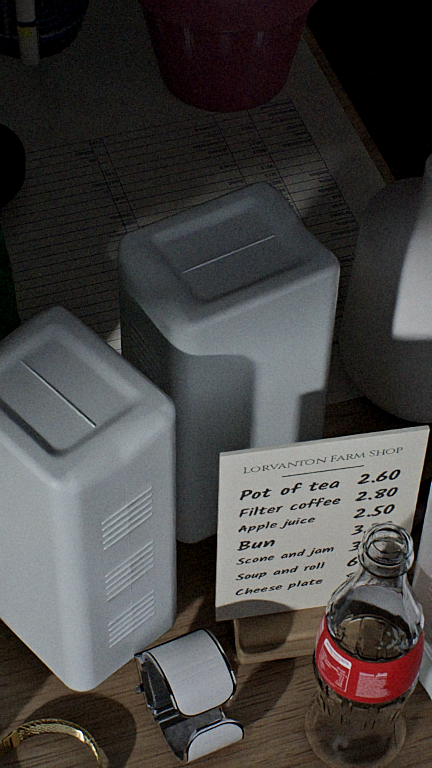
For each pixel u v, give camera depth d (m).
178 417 0.836
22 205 1.128
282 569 0.872
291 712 0.890
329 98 1.201
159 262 0.809
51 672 0.903
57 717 0.886
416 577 0.847
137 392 0.758
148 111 1.189
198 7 1.088
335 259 0.815
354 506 0.840
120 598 0.819
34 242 1.106
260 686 0.899
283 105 1.196
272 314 0.807
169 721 0.880
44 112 1.187
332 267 0.809
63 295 1.076
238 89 1.165
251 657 0.901
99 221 1.119
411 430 0.801
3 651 0.911
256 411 0.858
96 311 1.068
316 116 1.189
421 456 0.817
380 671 0.788
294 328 0.824
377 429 1.012
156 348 0.820
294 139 1.173
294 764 0.871
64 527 0.748
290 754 0.874
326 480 0.819
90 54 1.228
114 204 1.129
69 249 1.102
